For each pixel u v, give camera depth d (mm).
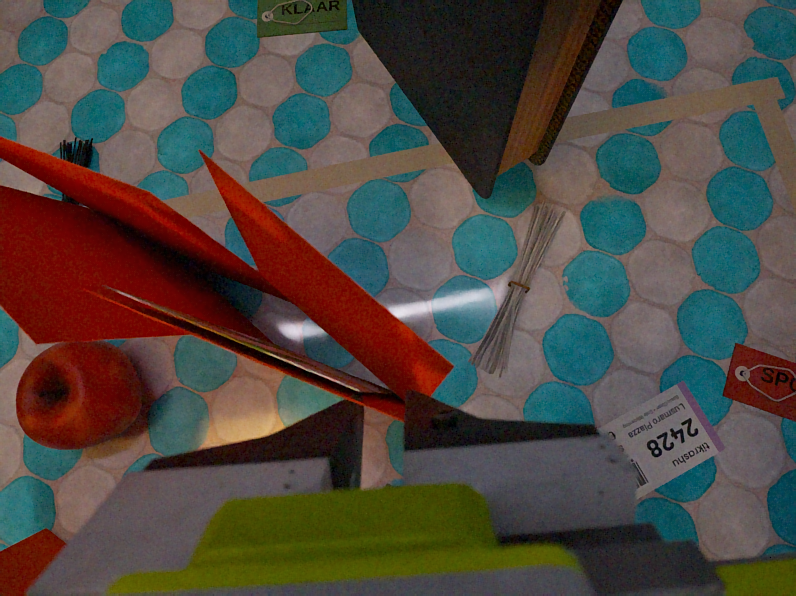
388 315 149
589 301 354
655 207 365
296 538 55
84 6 432
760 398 333
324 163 388
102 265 225
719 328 345
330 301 190
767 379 335
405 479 83
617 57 391
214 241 207
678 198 366
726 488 325
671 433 333
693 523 322
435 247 369
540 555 52
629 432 335
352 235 375
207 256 277
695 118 377
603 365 345
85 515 346
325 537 55
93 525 78
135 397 331
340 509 59
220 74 409
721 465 328
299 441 105
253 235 199
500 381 347
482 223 371
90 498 348
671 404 337
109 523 79
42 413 304
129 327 197
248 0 422
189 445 351
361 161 386
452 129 342
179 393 359
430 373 166
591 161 375
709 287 351
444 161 382
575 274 359
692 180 368
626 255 359
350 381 191
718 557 317
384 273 367
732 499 323
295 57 408
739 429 331
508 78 234
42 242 205
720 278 352
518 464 85
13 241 190
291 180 386
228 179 161
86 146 390
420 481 83
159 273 263
